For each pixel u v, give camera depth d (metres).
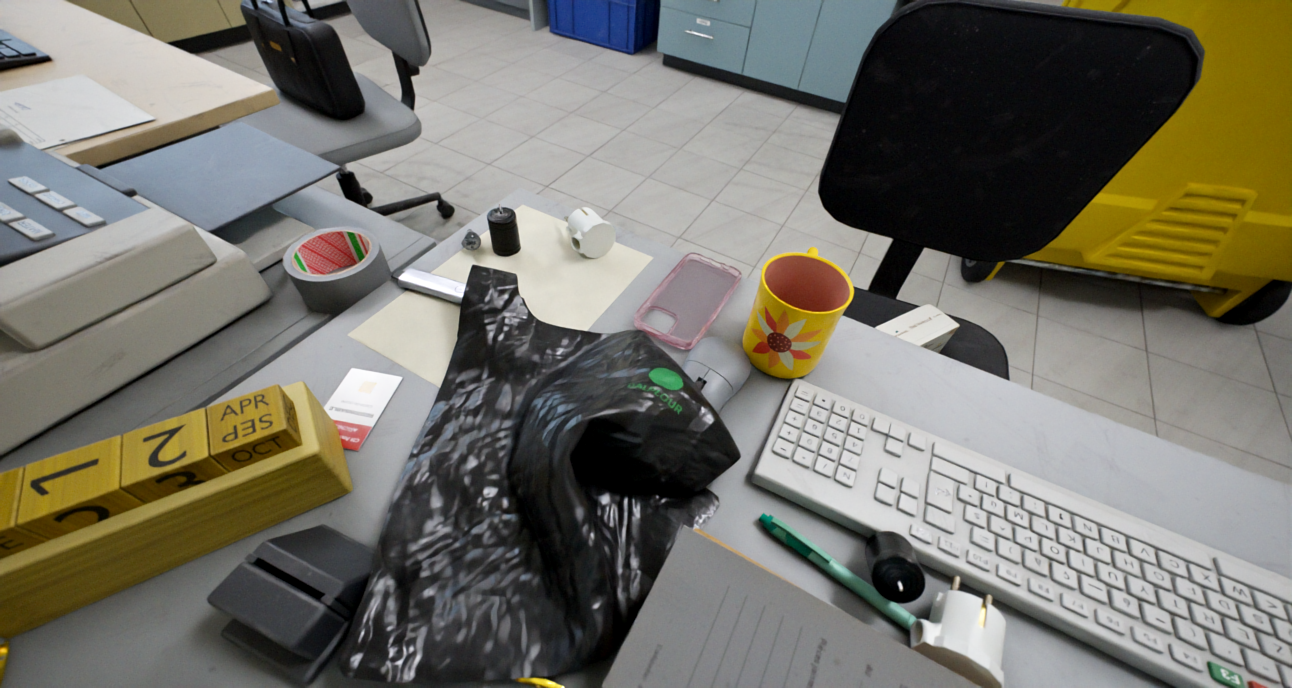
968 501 0.438
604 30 3.016
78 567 0.340
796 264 0.519
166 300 0.497
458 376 0.507
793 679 0.310
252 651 0.341
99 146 0.740
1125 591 0.401
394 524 0.397
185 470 0.342
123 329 0.479
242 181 0.630
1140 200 1.499
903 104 0.819
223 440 0.351
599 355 0.506
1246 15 1.186
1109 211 1.522
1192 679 0.362
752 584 0.344
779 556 0.415
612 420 0.391
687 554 0.355
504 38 3.090
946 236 0.960
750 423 0.498
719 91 2.779
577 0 2.980
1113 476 0.484
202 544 0.381
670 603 0.333
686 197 2.082
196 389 0.509
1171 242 1.535
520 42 3.065
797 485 0.437
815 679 0.311
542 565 0.388
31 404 0.448
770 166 2.285
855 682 0.311
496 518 0.418
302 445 0.378
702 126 2.498
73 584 0.347
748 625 0.328
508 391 0.501
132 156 0.791
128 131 0.767
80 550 0.331
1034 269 1.903
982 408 0.527
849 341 0.578
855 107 0.859
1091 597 0.392
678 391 0.432
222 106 0.839
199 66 0.921
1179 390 1.553
